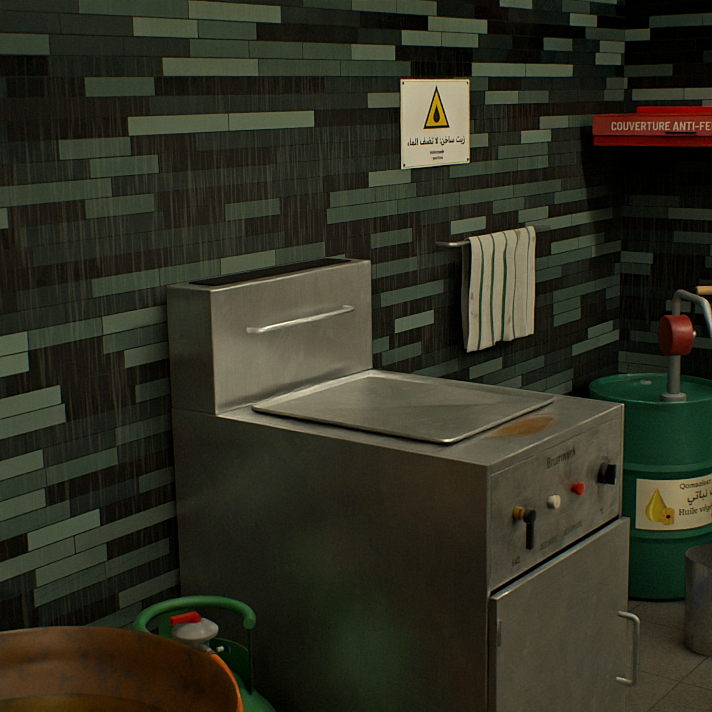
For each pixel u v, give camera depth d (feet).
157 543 8.214
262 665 7.983
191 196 8.124
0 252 6.994
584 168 12.339
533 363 11.939
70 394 7.501
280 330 8.257
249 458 7.736
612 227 12.959
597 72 12.345
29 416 7.276
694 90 12.386
